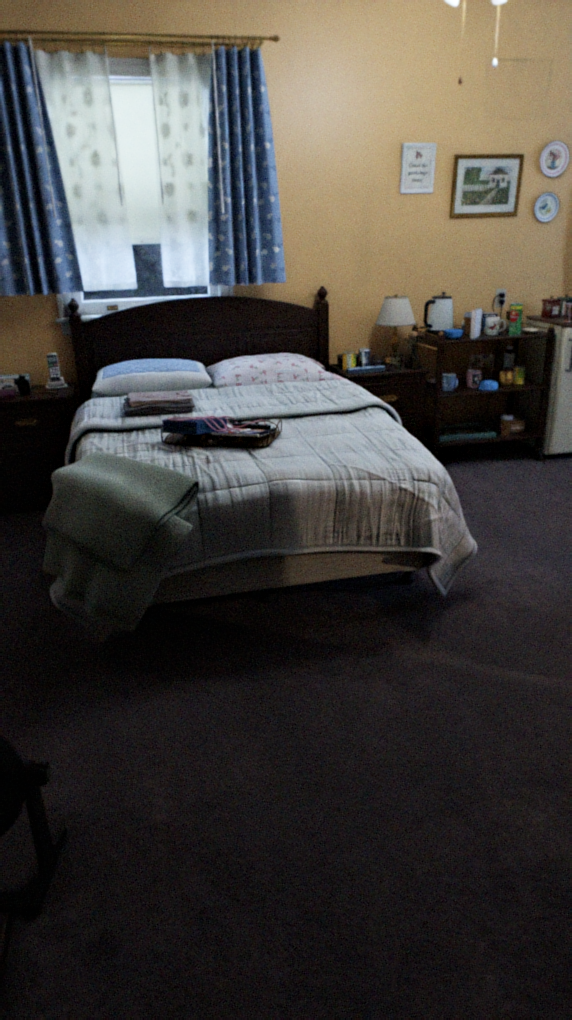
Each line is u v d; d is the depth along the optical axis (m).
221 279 3.879
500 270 4.404
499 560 3.146
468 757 1.998
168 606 2.846
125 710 2.237
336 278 4.189
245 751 2.047
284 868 1.670
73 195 3.667
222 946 1.493
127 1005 1.385
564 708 2.185
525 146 4.164
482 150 4.116
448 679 2.340
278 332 4.168
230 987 1.412
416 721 2.148
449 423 4.705
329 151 3.928
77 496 2.299
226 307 4.046
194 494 2.328
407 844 1.725
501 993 1.386
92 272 3.785
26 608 2.864
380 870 1.657
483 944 1.481
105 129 3.589
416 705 2.219
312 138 3.884
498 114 4.064
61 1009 1.382
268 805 1.853
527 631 2.599
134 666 2.461
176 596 2.470
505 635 2.578
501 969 1.431
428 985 1.405
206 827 1.791
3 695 2.328
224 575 2.484
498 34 3.911
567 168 4.269
